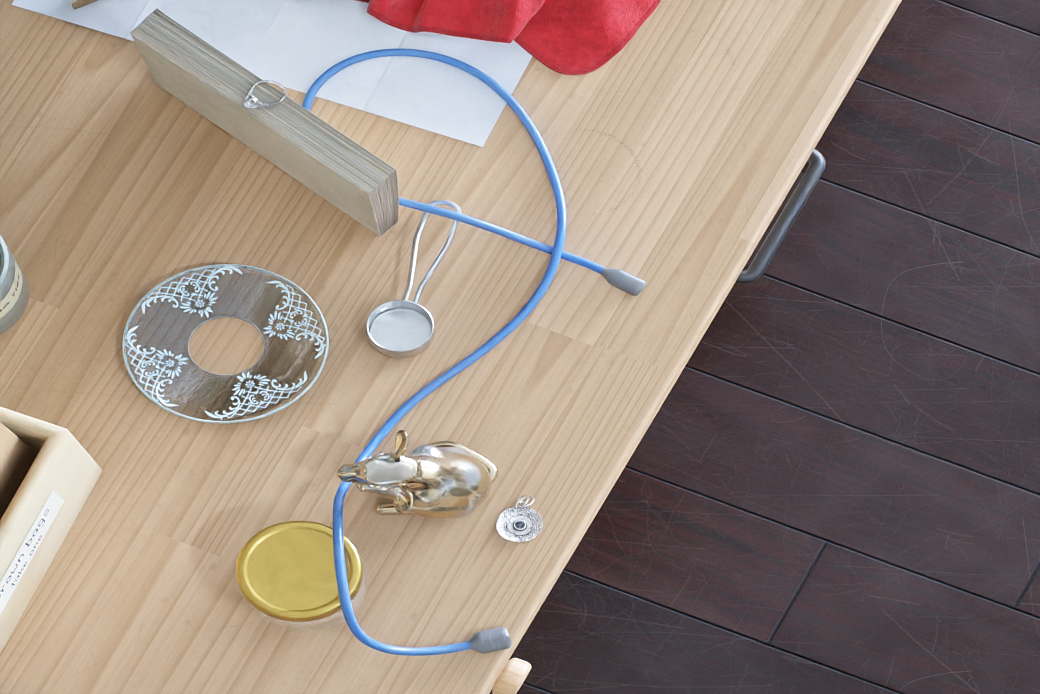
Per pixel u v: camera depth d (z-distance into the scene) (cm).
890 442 244.6
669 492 243.0
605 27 158.9
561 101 158.7
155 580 149.7
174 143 157.6
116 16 160.0
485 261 155.6
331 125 158.1
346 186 148.1
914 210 251.5
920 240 250.6
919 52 256.4
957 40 256.8
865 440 244.7
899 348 247.3
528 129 157.6
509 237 154.7
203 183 156.9
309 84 158.8
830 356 247.0
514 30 157.8
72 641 148.6
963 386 246.3
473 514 151.1
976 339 247.7
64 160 157.2
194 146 157.6
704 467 243.7
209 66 147.9
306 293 153.9
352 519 150.9
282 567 144.1
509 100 158.0
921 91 255.1
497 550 150.5
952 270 249.7
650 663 238.2
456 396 153.1
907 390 246.1
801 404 245.6
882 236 250.6
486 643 147.6
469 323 154.5
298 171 154.0
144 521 150.7
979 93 255.1
